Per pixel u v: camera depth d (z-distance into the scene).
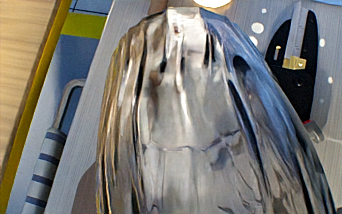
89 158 0.511
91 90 0.538
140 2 0.570
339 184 0.465
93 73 0.545
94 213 0.468
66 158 0.514
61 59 1.275
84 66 1.258
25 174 1.175
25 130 0.590
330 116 0.491
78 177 0.505
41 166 0.563
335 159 0.475
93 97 0.535
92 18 1.426
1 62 0.585
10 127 0.552
